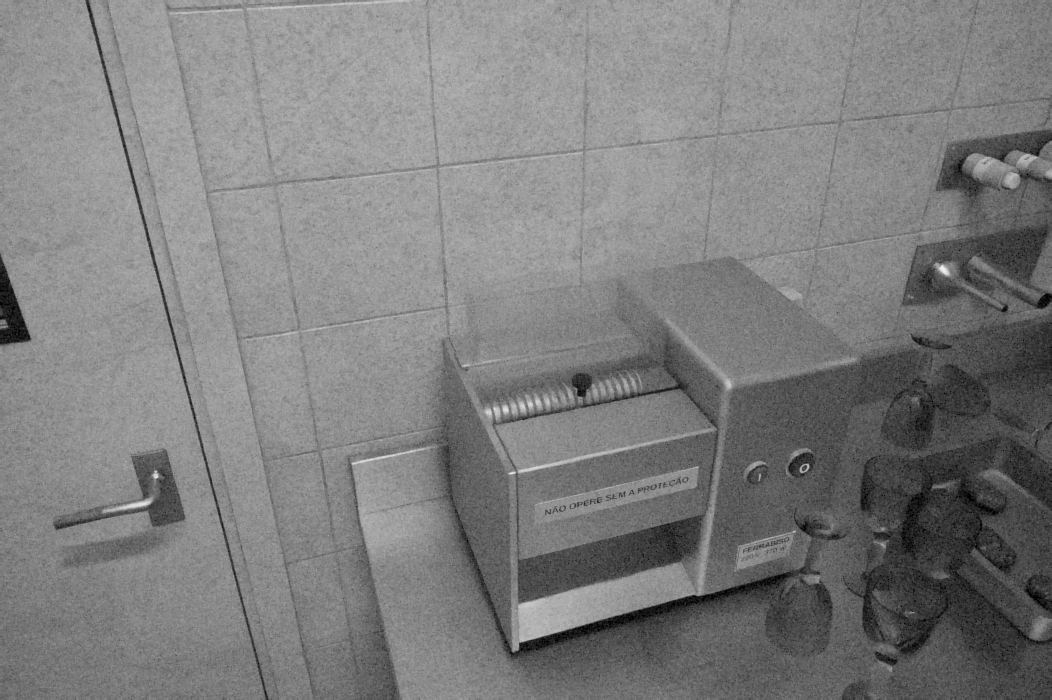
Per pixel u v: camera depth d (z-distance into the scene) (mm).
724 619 1085
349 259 1074
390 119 1003
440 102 1012
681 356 1000
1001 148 1331
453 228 1099
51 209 931
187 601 1257
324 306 1094
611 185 1143
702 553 1046
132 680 1298
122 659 1271
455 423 1123
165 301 1044
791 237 1288
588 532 956
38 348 1002
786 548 1090
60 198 929
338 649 1408
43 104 879
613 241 1188
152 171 936
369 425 1208
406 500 1274
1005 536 1211
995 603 1091
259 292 1057
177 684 1331
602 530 962
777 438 981
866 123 1229
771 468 1004
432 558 1182
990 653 1036
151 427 1099
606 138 1107
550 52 1026
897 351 1468
